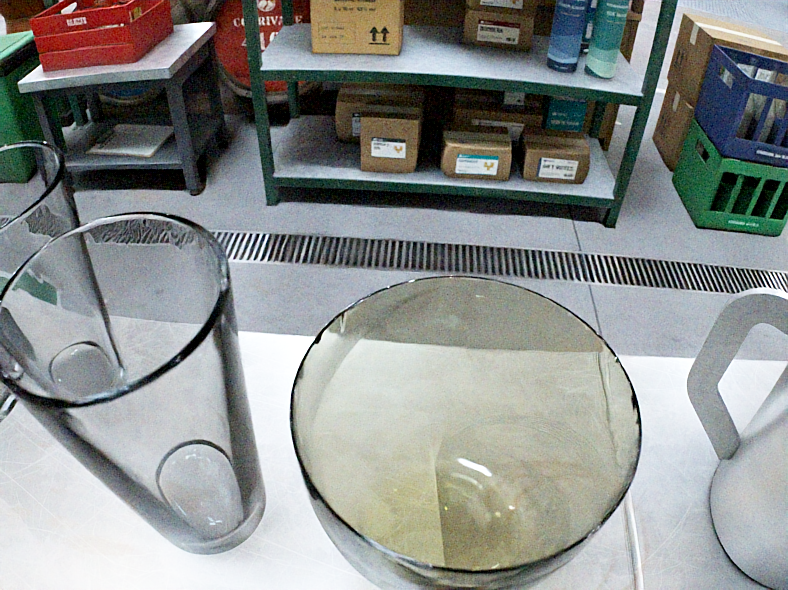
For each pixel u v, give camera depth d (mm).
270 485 282
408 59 1594
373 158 1794
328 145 1952
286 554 256
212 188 1966
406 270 1677
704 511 271
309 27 1810
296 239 1794
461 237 1794
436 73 1527
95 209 1879
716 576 243
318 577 248
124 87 1624
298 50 1644
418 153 1925
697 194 1863
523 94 1817
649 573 248
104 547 248
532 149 1742
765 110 1521
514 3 1582
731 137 1612
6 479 267
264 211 1869
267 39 1996
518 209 1913
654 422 314
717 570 245
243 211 1868
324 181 1813
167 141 1944
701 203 1832
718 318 224
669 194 2035
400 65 1558
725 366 235
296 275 1651
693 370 248
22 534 245
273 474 287
